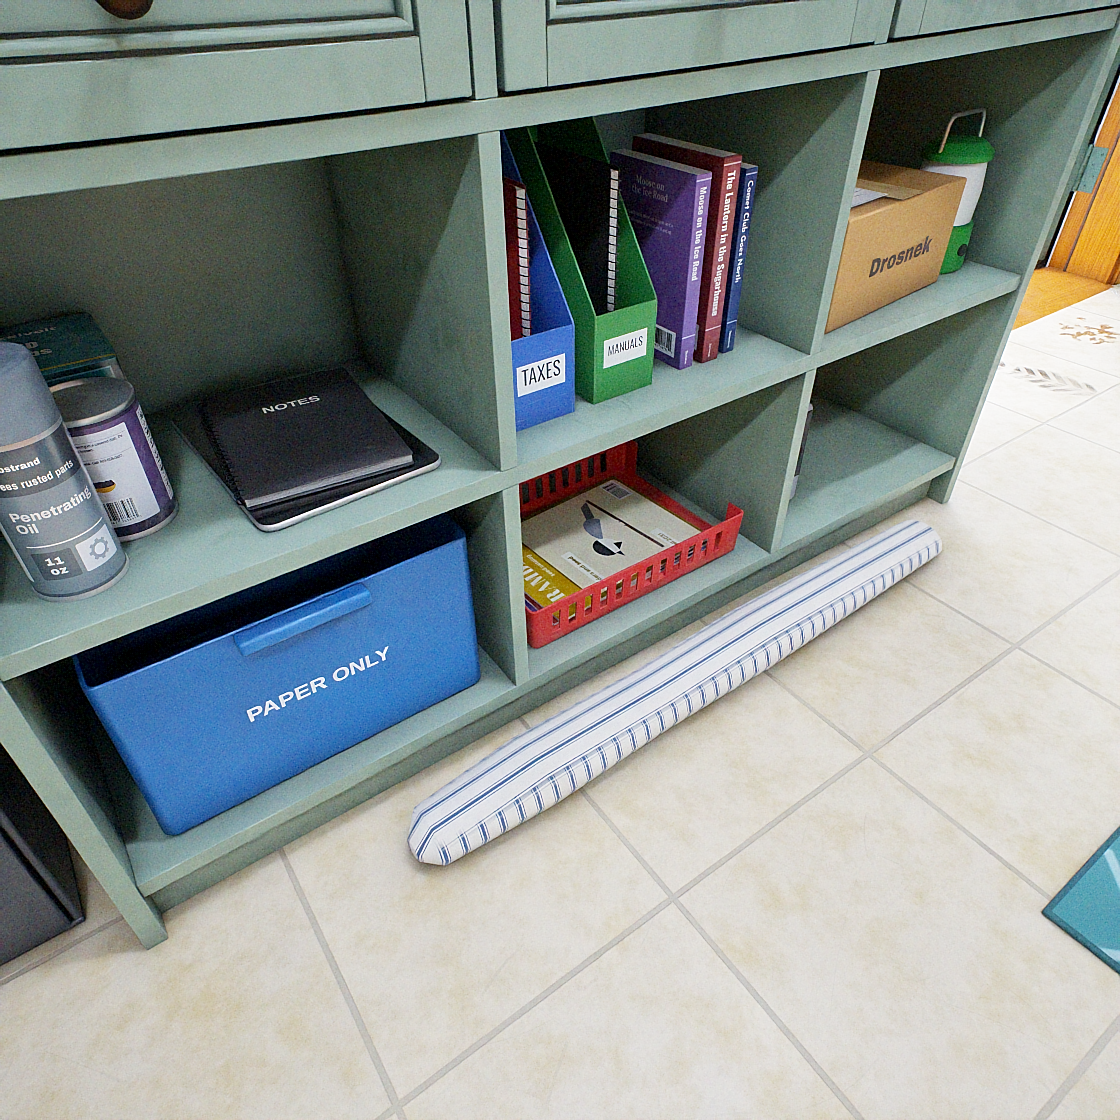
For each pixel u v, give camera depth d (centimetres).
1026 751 93.0
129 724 66.1
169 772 71.1
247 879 81.9
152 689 65.7
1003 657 104.9
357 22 47.2
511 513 75.4
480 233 59.5
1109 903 78.2
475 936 76.8
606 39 56.5
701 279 84.4
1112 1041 69.4
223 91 44.9
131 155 44.3
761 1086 66.8
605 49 56.8
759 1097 66.2
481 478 71.2
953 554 122.1
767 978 73.4
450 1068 68.1
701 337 87.7
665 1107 65.7
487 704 88.5
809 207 83.4
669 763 92.2
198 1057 69.3
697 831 85.3
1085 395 161.8
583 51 55.9
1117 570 118.5
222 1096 67.0
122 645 91.5
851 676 102.6
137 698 65.3
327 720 79.2
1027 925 77.1
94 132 42.5
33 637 55.8
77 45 40.5
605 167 73.2
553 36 54.2
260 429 74.7
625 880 81.0
